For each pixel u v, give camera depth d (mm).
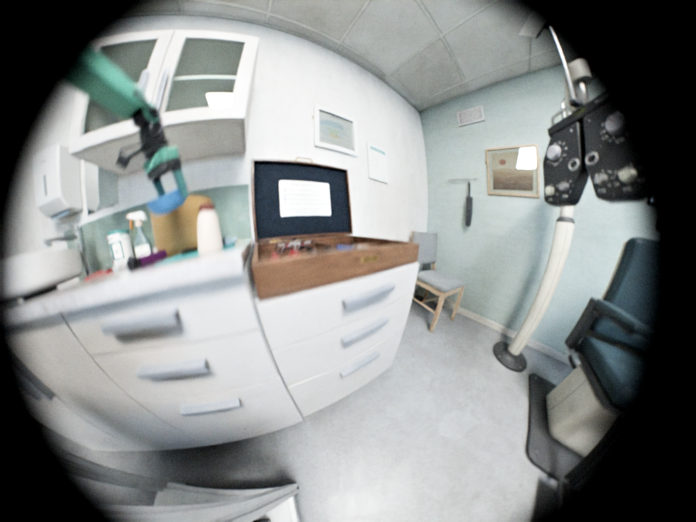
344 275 354
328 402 533
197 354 194
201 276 164
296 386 386
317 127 623
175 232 285
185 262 162
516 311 674
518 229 603
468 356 729
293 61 347
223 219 584
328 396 509
